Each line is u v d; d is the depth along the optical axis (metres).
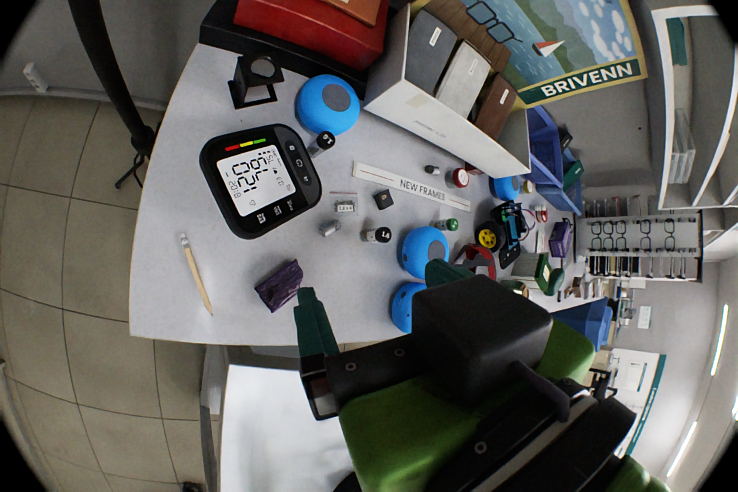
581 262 1.165
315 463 0.318
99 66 0.183
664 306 2.834
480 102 0.485
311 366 0.092
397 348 0.088
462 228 0.518
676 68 0.236
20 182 0.394
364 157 0.386
